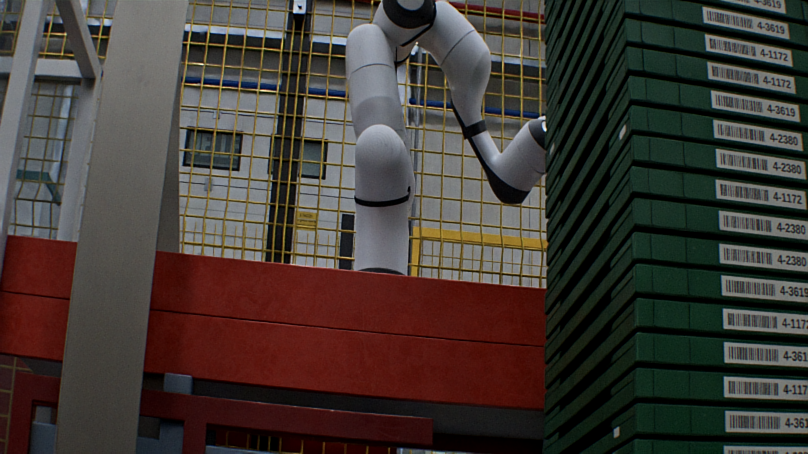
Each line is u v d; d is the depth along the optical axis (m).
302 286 1.739
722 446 0.920
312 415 1.652
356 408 1.956
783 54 1.053
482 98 2.240
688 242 0.976
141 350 1.437
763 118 1.026
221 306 1.715
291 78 2.444
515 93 9.453
